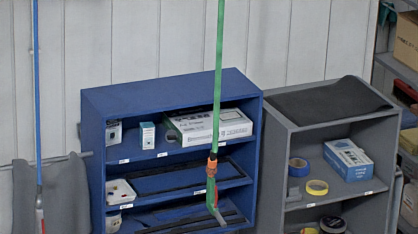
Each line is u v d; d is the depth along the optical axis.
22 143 3.918
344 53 4.398
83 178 3.823
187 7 3.999
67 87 3.911
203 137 3.925
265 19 4.169
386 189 4.267
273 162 4.067
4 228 4.022
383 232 4.346
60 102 3.922
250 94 3.913
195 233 4.066
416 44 6.303
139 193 3.939
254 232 4.309
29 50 3.774
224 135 3.962
